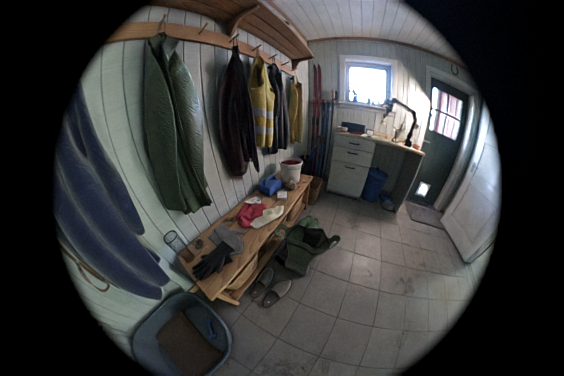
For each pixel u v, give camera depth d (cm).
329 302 62.1
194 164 46.1
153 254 38.2
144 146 33.1
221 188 78.1
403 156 123.8
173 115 29.5
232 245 61.5
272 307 63.2
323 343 37.5
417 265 61.2
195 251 57.8
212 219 76.6
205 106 51.9
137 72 17.5
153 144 31.1
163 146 33.0
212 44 35.5
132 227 27.2
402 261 71.6
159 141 32.0
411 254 73.3
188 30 21.3
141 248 27.9
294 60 96.5
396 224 110.4
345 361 22.5
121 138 23.3
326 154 194.9
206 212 71.3
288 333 46.6
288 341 41.8
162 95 24.6
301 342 40.4
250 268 72.6
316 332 45.1
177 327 36.2
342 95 134.5
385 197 147.9
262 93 65.5
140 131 29.6
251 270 75.7
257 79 68.3
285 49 74.7
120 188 22.7
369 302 53.8
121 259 18.9
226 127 64.8
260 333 46.8
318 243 100.7
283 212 85.6
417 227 97.1
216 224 76.8
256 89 62.7
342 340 36.2
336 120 159.6
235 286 62.0
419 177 124.9
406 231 97.9
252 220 79.4
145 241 38.2
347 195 165.1
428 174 112.3
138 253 25.5
